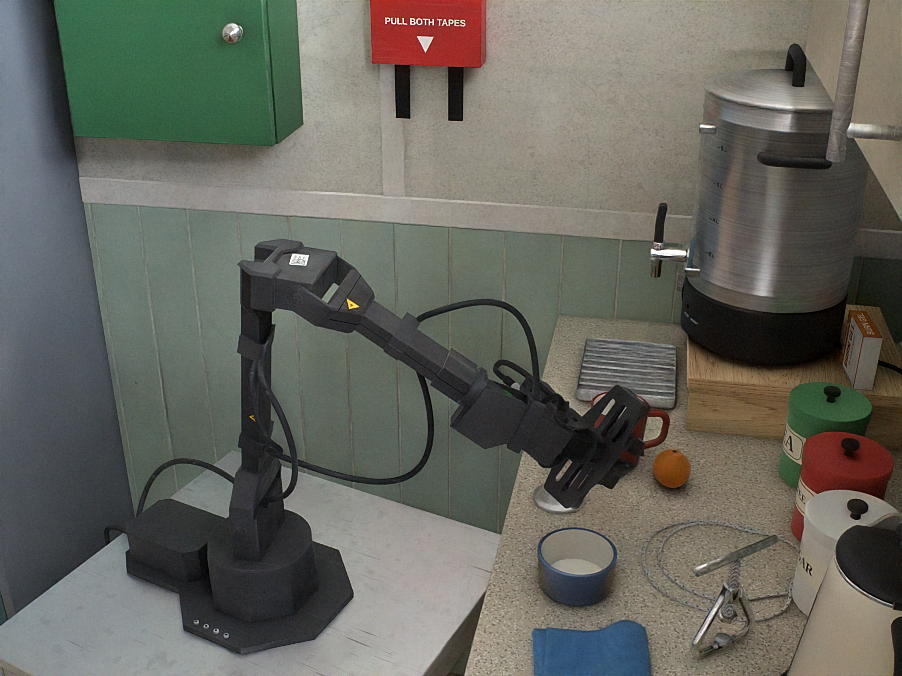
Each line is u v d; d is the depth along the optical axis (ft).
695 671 3.455
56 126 6.008
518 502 4.346
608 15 5.279
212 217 6.243
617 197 5.691
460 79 5.490
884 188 2.230
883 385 4.649
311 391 6.647
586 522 4.218
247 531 3.784
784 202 4.415
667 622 3.675
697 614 3.712
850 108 2.103
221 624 3.902
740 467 4.581
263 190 6.087
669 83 5.366
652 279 5.843
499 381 6.333
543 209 5.786
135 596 4.087
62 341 6.290
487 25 5.427
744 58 5.234
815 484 3.937
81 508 6.683
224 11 5.169
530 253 5.926
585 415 3.880
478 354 6.281
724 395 4.749
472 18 5.266
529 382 3.951
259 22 5.158
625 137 5.537
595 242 5.817
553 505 4.286
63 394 6.354
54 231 6.094
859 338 4.571
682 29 5.235
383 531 4.480
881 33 2.382
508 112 5.608
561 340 5.736
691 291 4.919
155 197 6.254
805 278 4.563
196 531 4.185
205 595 4.052
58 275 6.181
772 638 3.595
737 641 3.565
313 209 6.075
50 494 6.301
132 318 6.685
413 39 5.375
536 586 3.858
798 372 4.764
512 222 5.858
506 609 3.742
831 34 3.105
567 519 4.237
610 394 3.837
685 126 5.446
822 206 4.419
